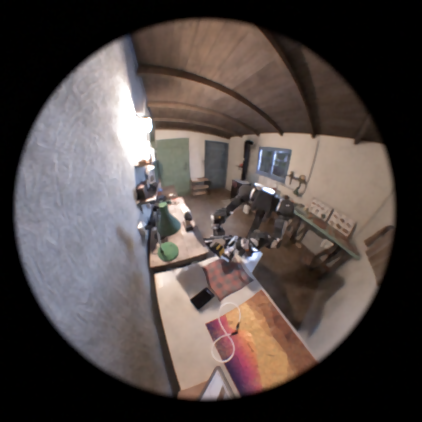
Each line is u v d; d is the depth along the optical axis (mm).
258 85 362
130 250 357
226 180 3861
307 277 702
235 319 241
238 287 400
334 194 620
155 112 1057
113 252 223
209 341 156
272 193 445
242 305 302
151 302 298
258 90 429
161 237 720
